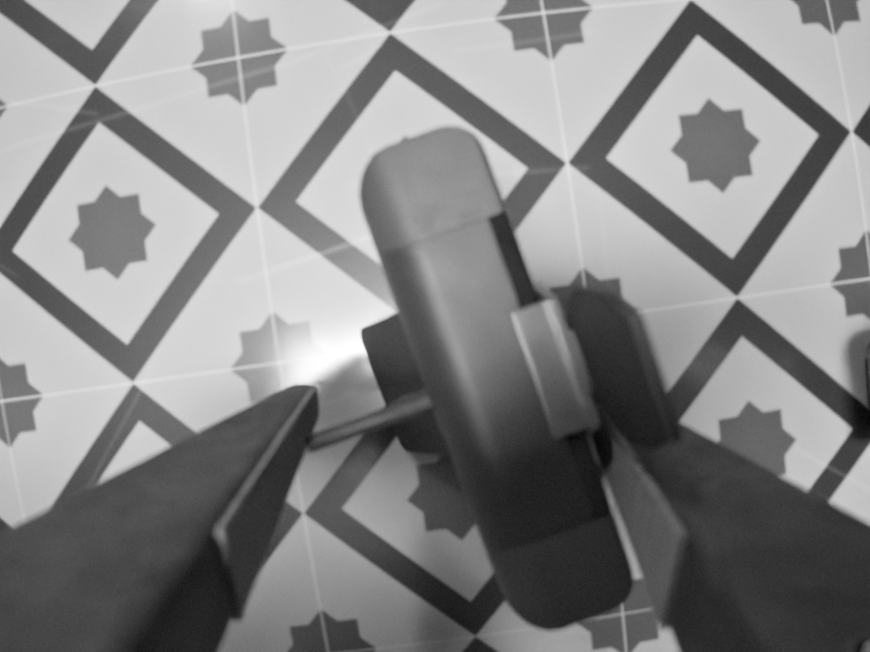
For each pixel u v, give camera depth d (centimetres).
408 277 10.2
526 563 10.3
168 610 6.1
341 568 18.1
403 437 17.4
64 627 5.5
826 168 17.6
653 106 17.6
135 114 17.7
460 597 18.1
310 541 18.1
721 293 17.8
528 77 17.6
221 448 9.7
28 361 18.0
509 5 17.5
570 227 17.7
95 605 5.8
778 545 6.8
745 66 17.5
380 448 18.0
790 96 17.5
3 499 18.1
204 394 18.0
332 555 18.1
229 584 7.8
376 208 10.3
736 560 6.6
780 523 7.3
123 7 17.5
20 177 17.8
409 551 18.1
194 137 17.7
